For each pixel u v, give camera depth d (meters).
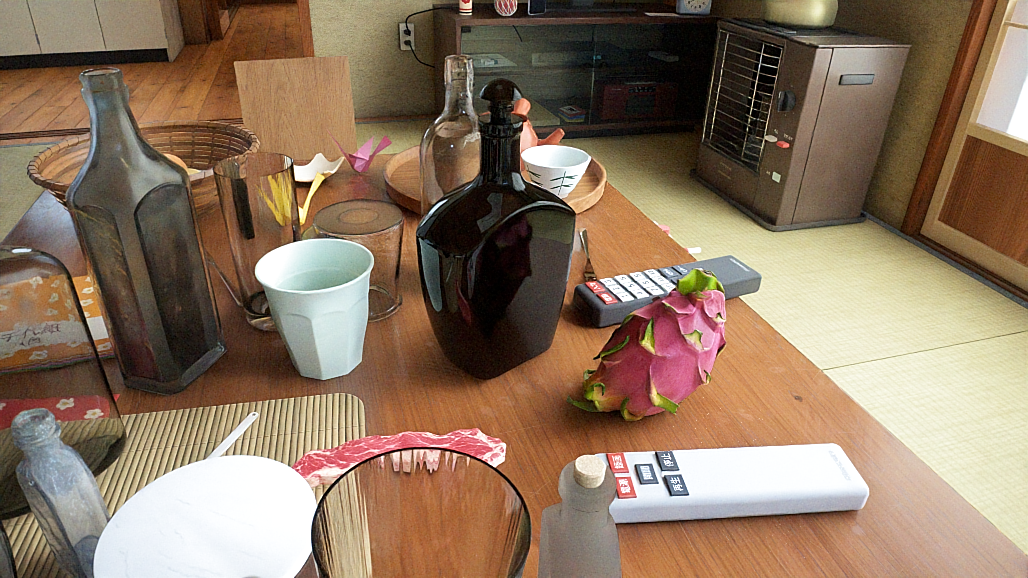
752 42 1.942
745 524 0.417
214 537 0.308
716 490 0.415
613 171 2.135
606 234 0.787
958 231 1.666
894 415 1.120
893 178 1.797
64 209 0.810
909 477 0.455
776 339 0.602
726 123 1.893
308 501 0.330
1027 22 1.448
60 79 3.077
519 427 0.491
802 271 1.571
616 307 0.604
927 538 0.409
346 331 0.511
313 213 0.817
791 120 1.655
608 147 2.350
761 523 0.418
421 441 0.457
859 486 0.420
